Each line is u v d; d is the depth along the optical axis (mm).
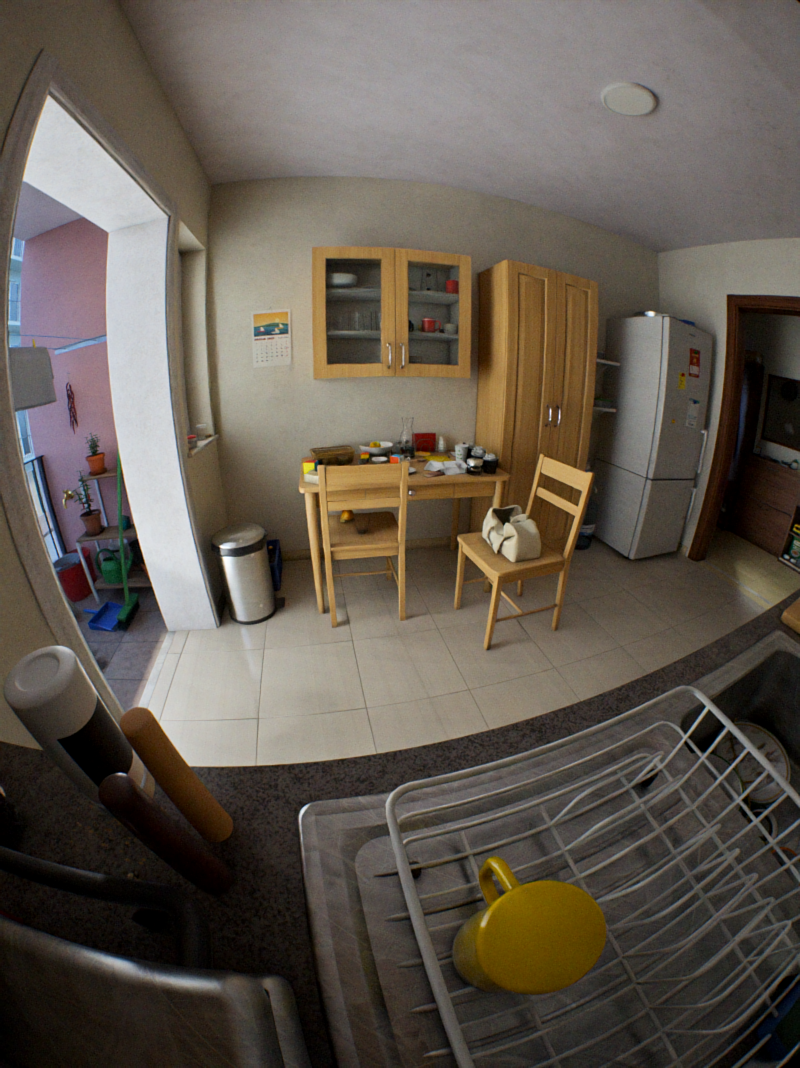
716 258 1635
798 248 930
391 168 1586
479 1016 99
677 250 1960
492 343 2098
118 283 1131
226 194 1569
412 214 1857
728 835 184
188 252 1642
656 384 2029
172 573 1716
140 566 2238
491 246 2023
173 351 1367
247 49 487
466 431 2528
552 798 269
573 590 2224
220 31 355
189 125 877
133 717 187
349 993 122
